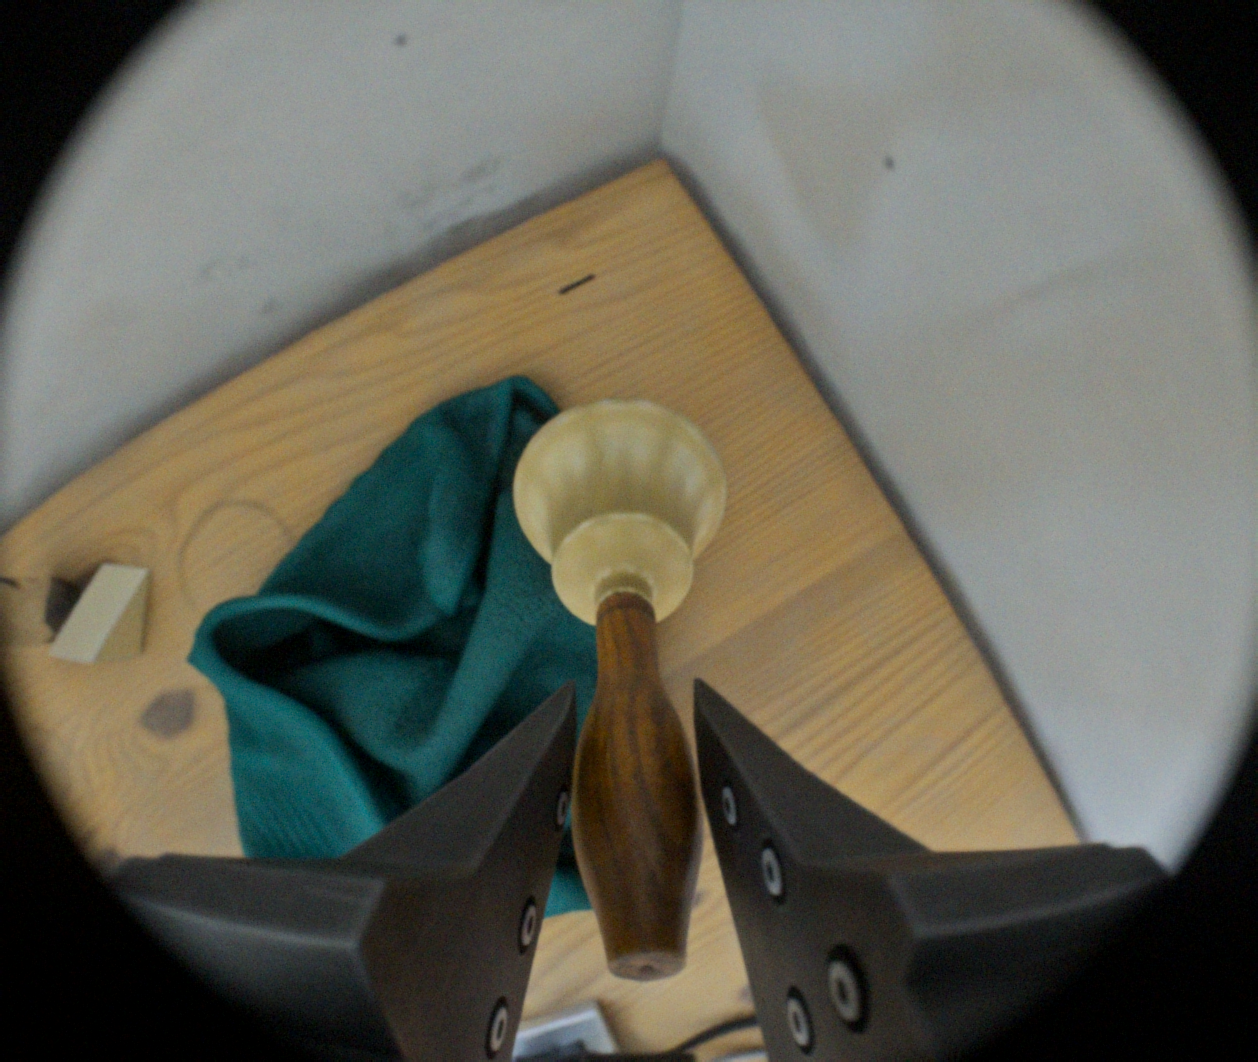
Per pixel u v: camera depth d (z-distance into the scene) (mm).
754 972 77
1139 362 174
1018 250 195
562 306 347
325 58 207
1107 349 183
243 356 349
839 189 263
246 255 277
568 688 113
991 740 330
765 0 232
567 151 347
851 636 332
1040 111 159
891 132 217
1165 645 217
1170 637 213
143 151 192
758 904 75
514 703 291
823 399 352
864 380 329
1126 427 191
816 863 59
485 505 297
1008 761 329
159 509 311
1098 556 233
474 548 277
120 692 295
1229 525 167
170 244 241
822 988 55
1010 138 174
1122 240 158
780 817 71
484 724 285
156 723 295
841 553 339
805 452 345
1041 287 195
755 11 241
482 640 252
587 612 180
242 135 216
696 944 301
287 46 193
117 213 208
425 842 66
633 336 347
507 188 350
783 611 331
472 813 72
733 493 339
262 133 221
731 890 88
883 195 240
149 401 329
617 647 140
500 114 290
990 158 185
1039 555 268
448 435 296
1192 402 162
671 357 347
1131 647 237
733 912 87
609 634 146
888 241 253
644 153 393
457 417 317
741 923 83
